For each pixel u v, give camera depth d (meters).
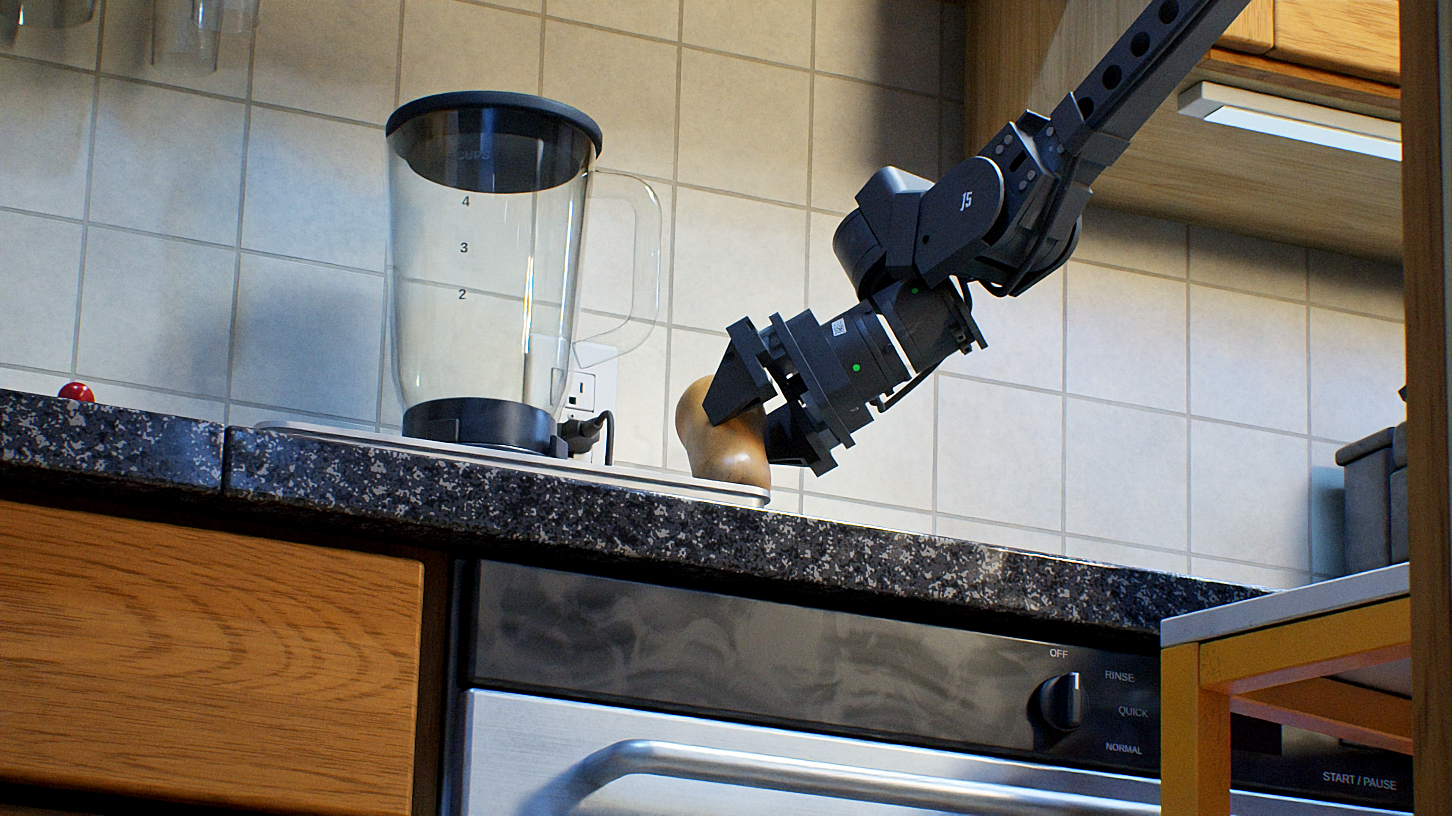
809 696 2.179
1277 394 3.106
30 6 2.748
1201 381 3.079
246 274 2.765
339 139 2.821
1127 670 2.268
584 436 2.802
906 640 2.213
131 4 2.780
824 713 2.180
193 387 2.727
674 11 2.963
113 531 2.038
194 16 2.798
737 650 2.167
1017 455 2.992
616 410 2.859
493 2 2.901
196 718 2.031
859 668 2.196
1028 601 2.231
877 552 2.198
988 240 2.476
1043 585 2.238
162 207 2.751
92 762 2.002
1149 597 2.265
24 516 2.020
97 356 2.704
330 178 2.810
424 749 2.102
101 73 2.757
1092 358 3.042
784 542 2.176
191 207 2.760
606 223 2.894
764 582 2.180
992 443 2.985
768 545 2.171
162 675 2.029
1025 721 2.232
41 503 2.048
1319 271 3.152
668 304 2.899
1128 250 3.081
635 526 2.140
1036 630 2.263
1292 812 2.291
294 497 2.062
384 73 2.849
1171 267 3.094
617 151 2.913
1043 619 2.238
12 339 2.681
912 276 2.508
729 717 2.158
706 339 2.905
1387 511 3.005
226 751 2.033
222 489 2.049
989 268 2.523
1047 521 2.988
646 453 2.861
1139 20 2.448
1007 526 2.972
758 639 2.174
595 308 2.873
